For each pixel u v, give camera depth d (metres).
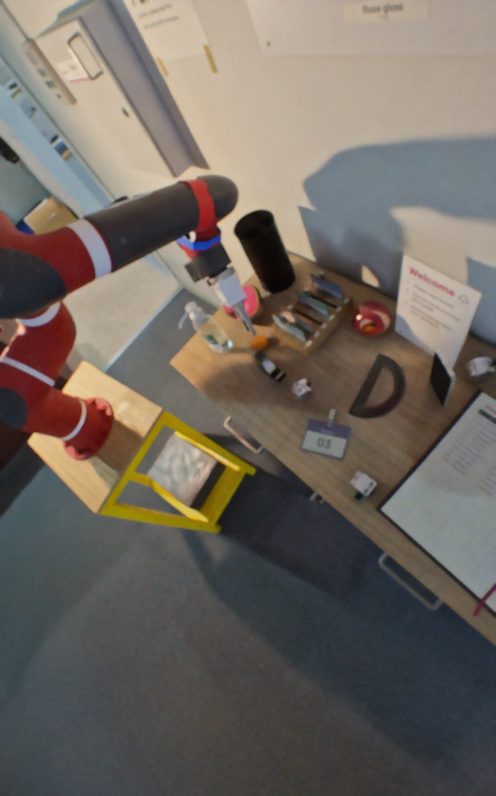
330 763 1.104
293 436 0.744
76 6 0.682
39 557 1.970
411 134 0.449
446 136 0.417
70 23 0.613
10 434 2.183
